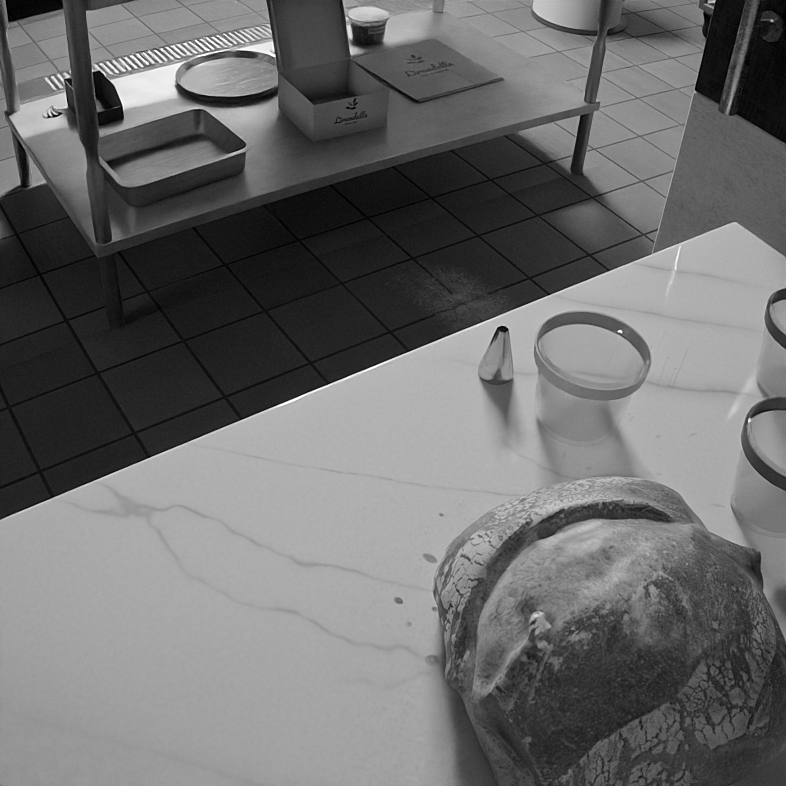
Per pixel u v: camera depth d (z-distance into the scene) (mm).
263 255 2269
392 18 2829
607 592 420
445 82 2493
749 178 964
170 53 3088
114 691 474
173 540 549
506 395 655
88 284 2155
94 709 465
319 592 530
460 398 650
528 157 2693
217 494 576
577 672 404
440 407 643
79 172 2085
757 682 414
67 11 1538
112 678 480
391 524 568
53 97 2356
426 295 2193
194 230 2330
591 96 2471
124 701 471
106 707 467
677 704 399
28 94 2844
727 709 404
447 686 491
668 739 397
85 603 512
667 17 3665
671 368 687
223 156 2033
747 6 822
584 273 2298
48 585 518
